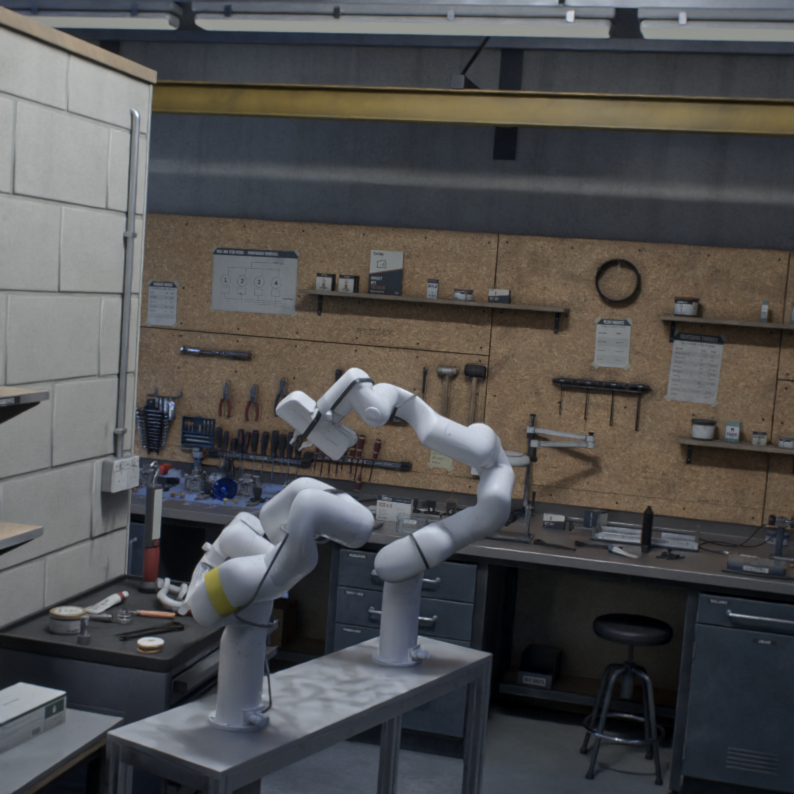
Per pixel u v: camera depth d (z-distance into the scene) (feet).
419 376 18.683
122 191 11.129
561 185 18.048
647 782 16.075
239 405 19.448
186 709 8.855
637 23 17.603
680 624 18.113
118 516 11.655
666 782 16.120
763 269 17.323
